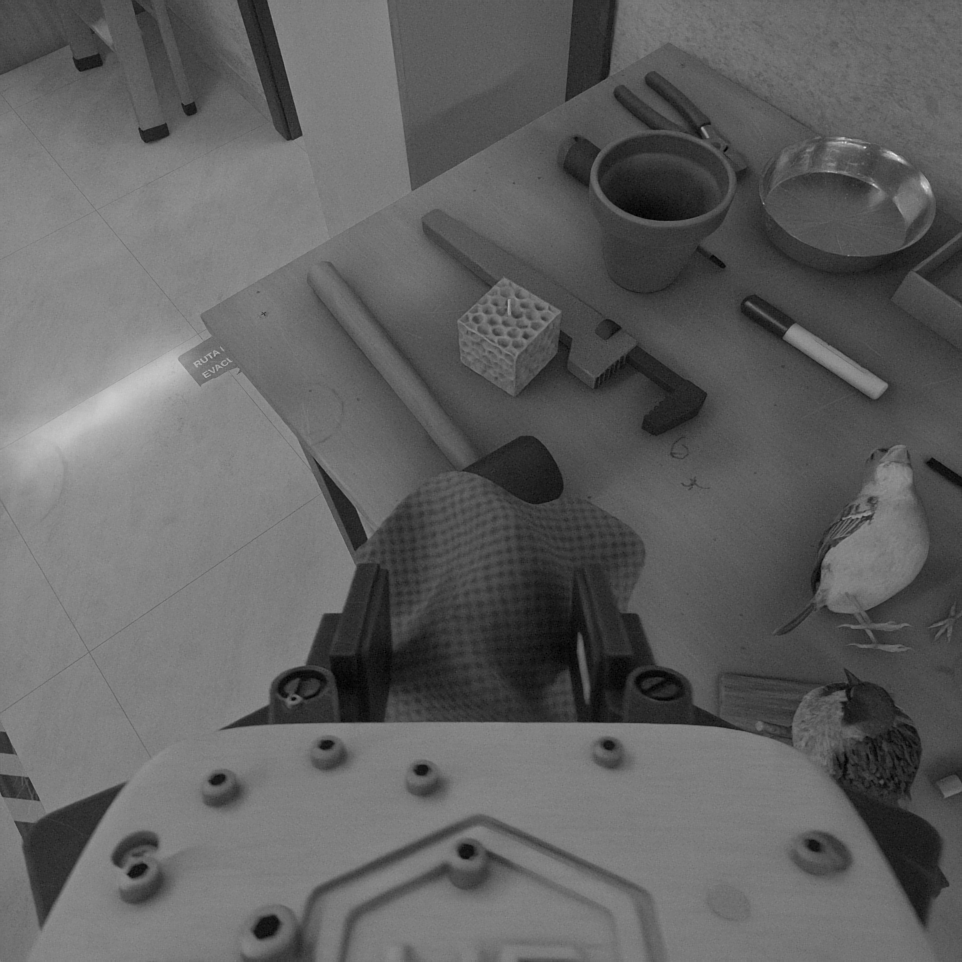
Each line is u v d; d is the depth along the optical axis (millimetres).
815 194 708
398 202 736
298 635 1363
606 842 89
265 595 1401
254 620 1379
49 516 1490
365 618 158
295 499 1494
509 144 770
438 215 703
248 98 2053
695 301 667
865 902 83
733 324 654
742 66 812
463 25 1060
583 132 776
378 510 580
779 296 667
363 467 598
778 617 531
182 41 2211
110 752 1276
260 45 1769
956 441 594
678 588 544
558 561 191
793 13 735
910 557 485
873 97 721
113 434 1577
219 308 679
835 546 505
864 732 401
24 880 1187
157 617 1386
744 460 591
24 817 1230
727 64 825
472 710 169
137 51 1824
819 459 590
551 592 183
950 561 547
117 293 1760
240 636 1365
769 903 82
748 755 103
